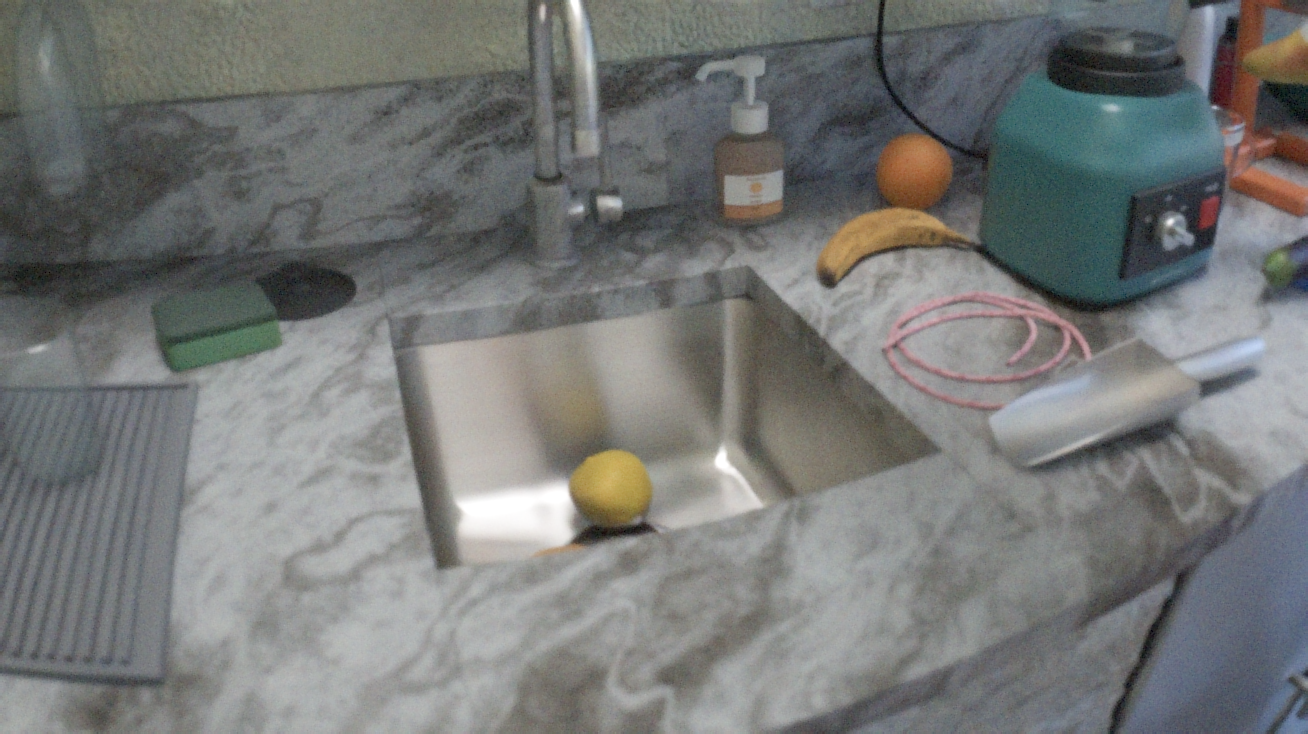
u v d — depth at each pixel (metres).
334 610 0.397
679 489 0.802
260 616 0.383
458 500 0.768
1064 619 0.379
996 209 0.778
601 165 0.841
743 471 0.819
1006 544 0.437
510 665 0.370
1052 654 0.440
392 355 0.668
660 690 0.355
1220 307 0.656
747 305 0.818
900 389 0.609
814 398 0.710
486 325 0.755
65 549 0.395
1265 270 0.636
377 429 0.570
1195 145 0.681
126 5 0.785
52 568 0.371
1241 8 0.946
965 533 0.452
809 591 0.420
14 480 0.438
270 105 0.823
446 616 0.402
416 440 0.740
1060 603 0.382
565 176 0.831
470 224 0.901
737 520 0.484
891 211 0.839
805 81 0.990
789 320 0.746
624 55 0.948
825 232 0.883
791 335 0.744
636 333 0.801
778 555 0.451
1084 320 0.673
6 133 0.740
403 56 0.879
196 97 0.820
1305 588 0.559
